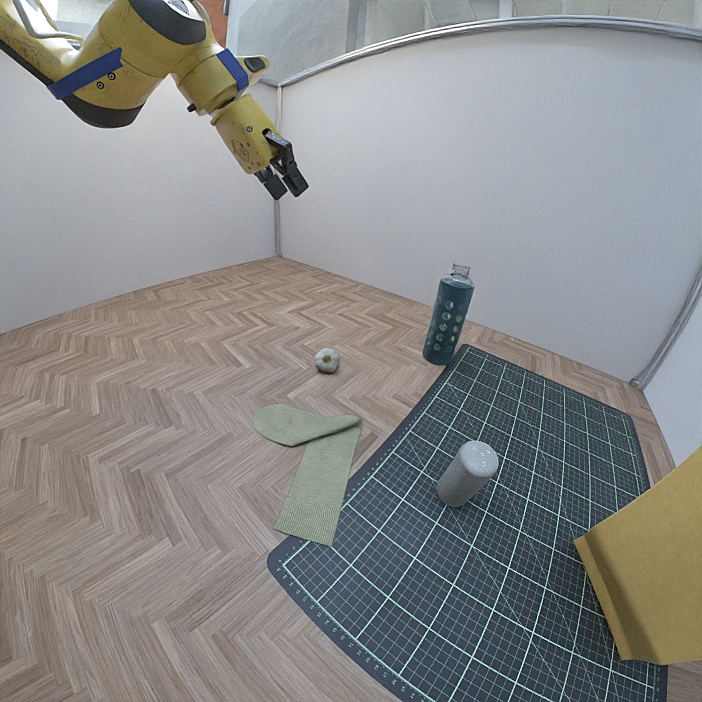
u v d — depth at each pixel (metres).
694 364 0.248
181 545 0.170
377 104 0.651
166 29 0.125
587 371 0.479
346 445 0.319
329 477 0.273
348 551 0.192
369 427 0.353
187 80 0.208
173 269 0.841
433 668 0.090
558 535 0.181
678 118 0.209
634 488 0.202
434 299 0.764
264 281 0.889
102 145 0.493
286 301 0.743
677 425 0.243
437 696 0.069
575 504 0.210
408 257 0.777
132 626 0.087
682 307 0.308
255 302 0.722
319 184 0.917
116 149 0.531
